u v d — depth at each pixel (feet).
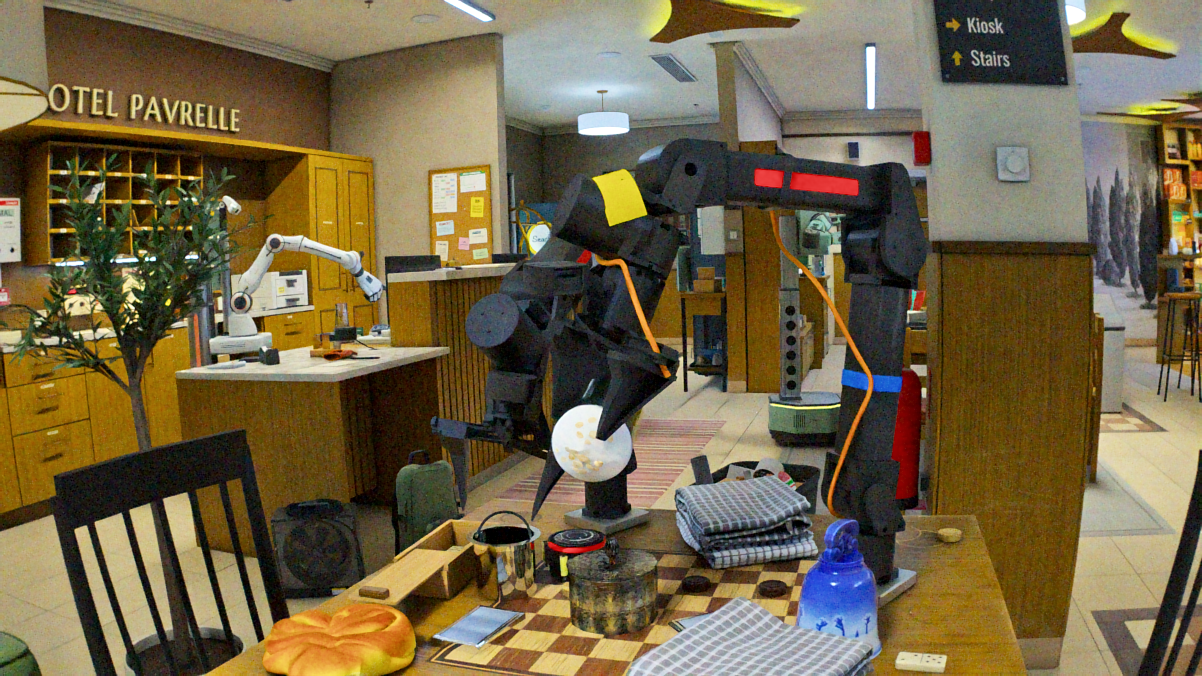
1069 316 6.156
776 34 21.023
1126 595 7.705
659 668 2.035
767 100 29.258
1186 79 21.068
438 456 12.714
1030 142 6.115
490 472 14.713
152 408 14.500
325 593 9.288
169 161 15.721
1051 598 6.434
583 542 3.294
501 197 20.959
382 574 3.038
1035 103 6.052
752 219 22.368
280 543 9.154
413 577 3.009
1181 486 11.185
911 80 26.107
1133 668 6.144
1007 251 6.235
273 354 11.024
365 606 2.643
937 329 6.592
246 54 18.590
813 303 26.958
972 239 6.387
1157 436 14.636
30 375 11.676
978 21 6.066
